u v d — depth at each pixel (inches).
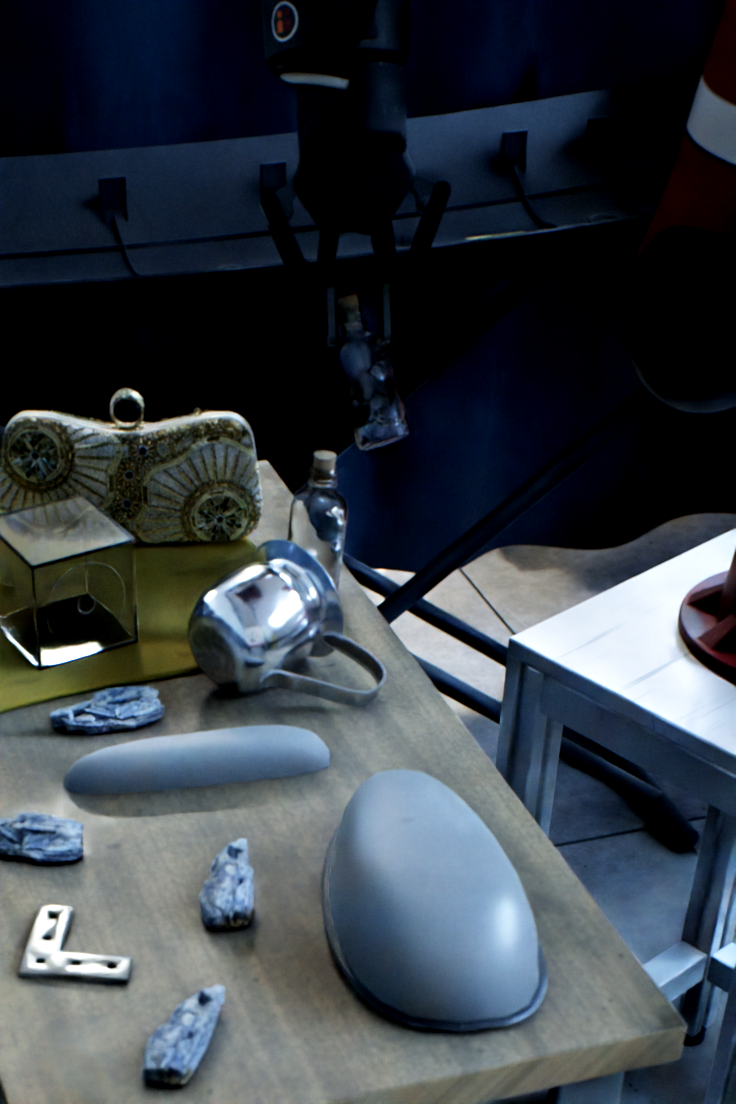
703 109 46.74
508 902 39.78
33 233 81.85
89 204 82.69
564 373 102.75
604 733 61.78
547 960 41.52
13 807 46.03
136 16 84.69
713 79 46.23
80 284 71.16
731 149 46.39
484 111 86.47
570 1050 39.37
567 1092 41.36
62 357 93.27
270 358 96.50
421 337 98.60
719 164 46.77
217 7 86.39
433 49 89.76
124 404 95.43
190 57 87.57
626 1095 83.41
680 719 59.36
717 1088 64.84
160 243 82.48
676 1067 84.72
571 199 86.25
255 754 46.48
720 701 60.11
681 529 122.62
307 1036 39.74
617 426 82.08
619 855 96.52
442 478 103.36
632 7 90.86
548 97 93.40
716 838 78.71
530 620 114.17
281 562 49.12
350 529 105.55
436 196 51.94
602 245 77.21
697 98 47.10
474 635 101.88
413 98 91.29
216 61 87.87
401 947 39.53
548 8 90.46
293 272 52.44
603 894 94.13
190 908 43.01
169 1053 38.30
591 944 41.91
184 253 82.64
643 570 118.63
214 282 72.94
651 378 51.43
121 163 83.07
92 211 82.66
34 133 86.70
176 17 86.15
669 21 91.04
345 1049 39.43
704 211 47.58
